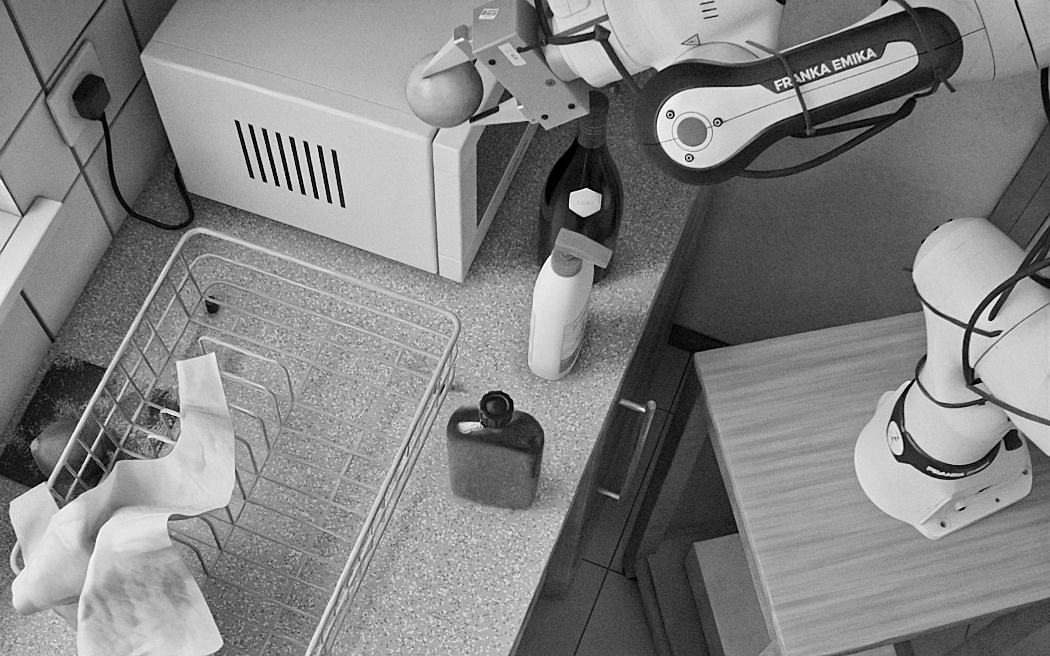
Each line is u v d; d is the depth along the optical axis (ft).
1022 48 2.813
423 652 4.246
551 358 4.372
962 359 3.618
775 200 6.144
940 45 2.778
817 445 4.734
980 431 3.973
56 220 4.070
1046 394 3.477
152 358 4.584
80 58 3.916
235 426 4.498
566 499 4.411
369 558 4.262
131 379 4.283
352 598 4.222
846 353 4.854
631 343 4.596
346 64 3.927
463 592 4.310
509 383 4.546
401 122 3.852
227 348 4.594
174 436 4.416
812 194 5.974
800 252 6.463
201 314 4.638
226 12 4.005
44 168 4.055
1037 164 5.031
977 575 4.575
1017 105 4.808
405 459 4.194
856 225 6.050
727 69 2.942
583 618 7.366
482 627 4.272
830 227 6.156
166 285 4.678
